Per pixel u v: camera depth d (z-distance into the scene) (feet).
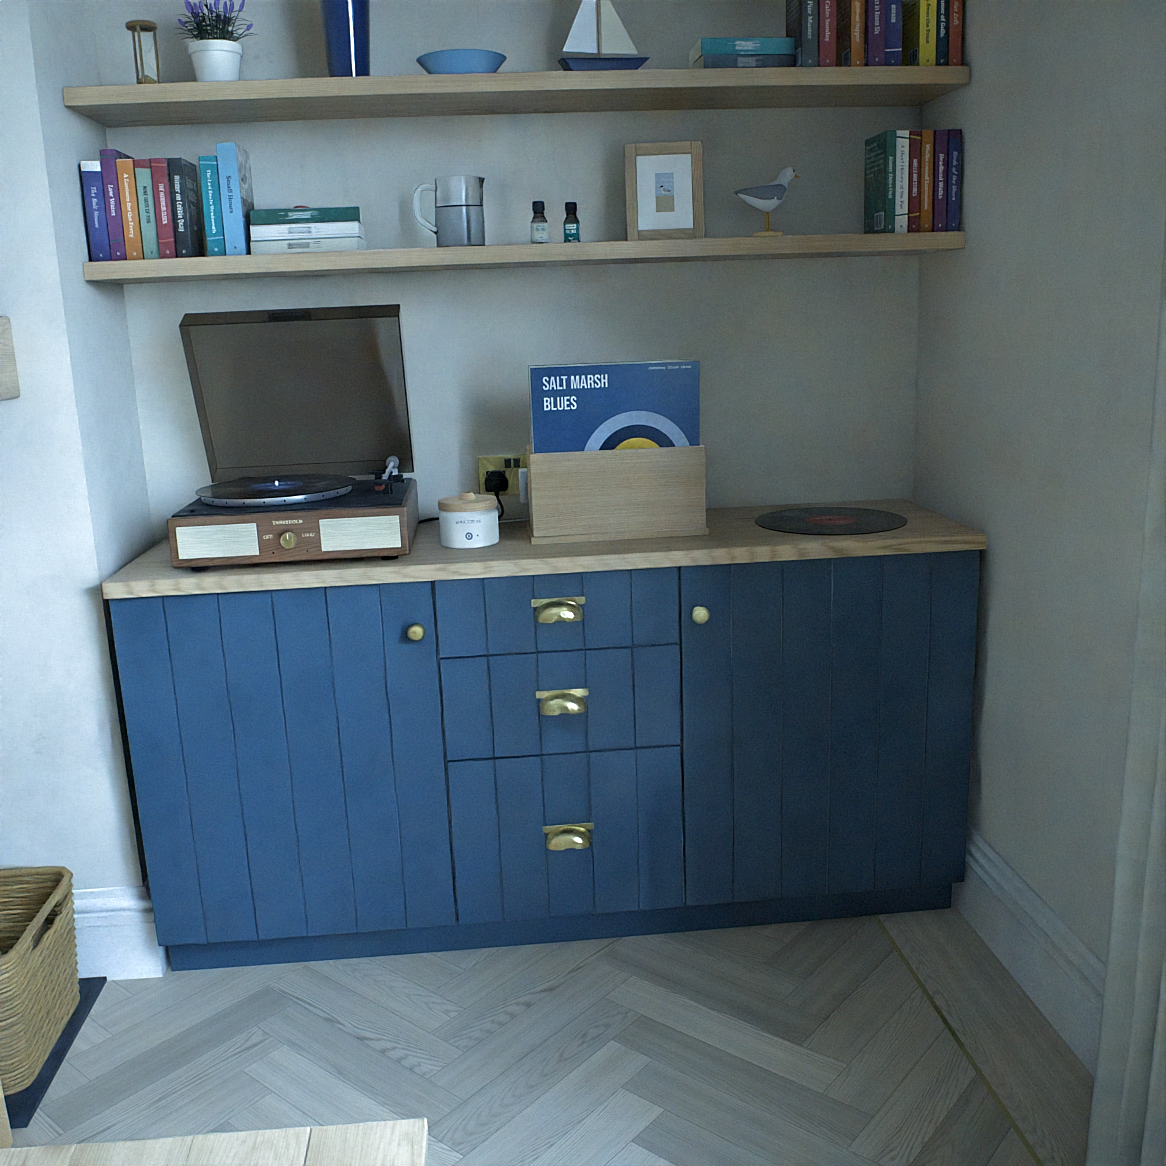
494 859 7.062
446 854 7.026
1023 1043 6.218
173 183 6.641
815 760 7.107
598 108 7.302
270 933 7.041
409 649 6.709
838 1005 6.648
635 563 6.647
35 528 6.553
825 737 7.078
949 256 7.329
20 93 6.024
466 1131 5.724
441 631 6.702
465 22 7.232
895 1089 5.902
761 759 7.072
